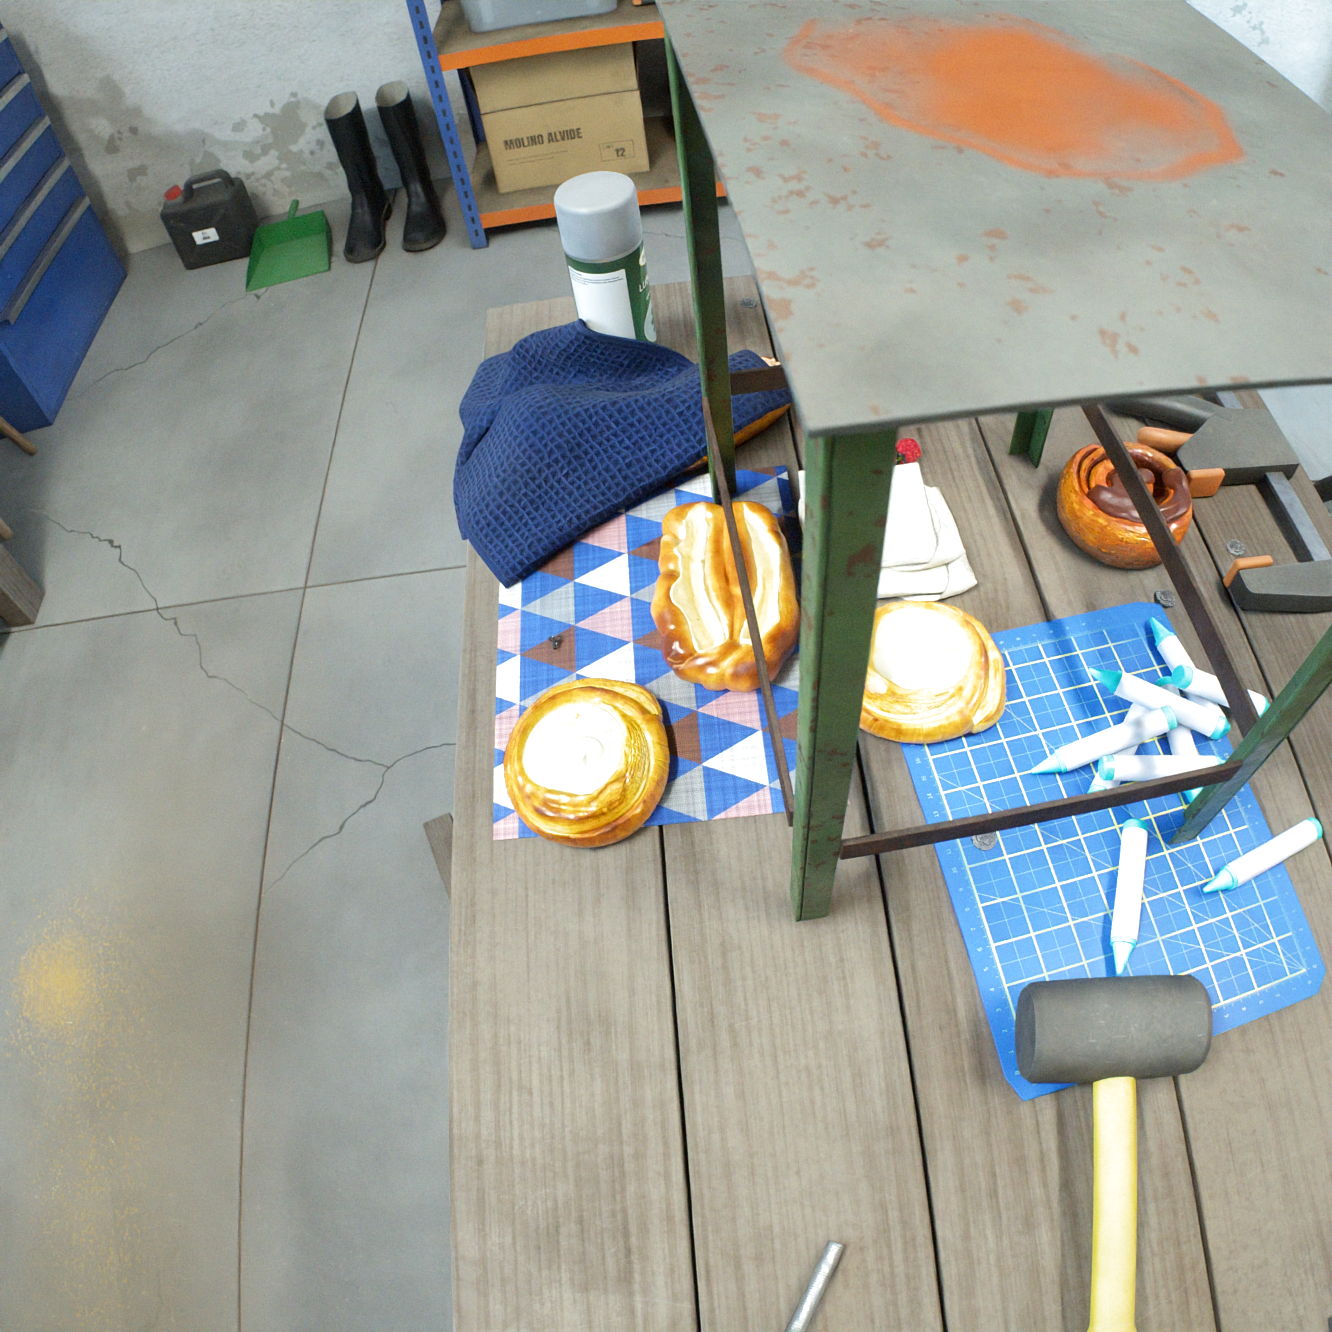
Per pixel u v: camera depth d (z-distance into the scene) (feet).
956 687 1.966
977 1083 1.618
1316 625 2.054
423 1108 3.967
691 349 2.776
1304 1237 1.343
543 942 1.857
